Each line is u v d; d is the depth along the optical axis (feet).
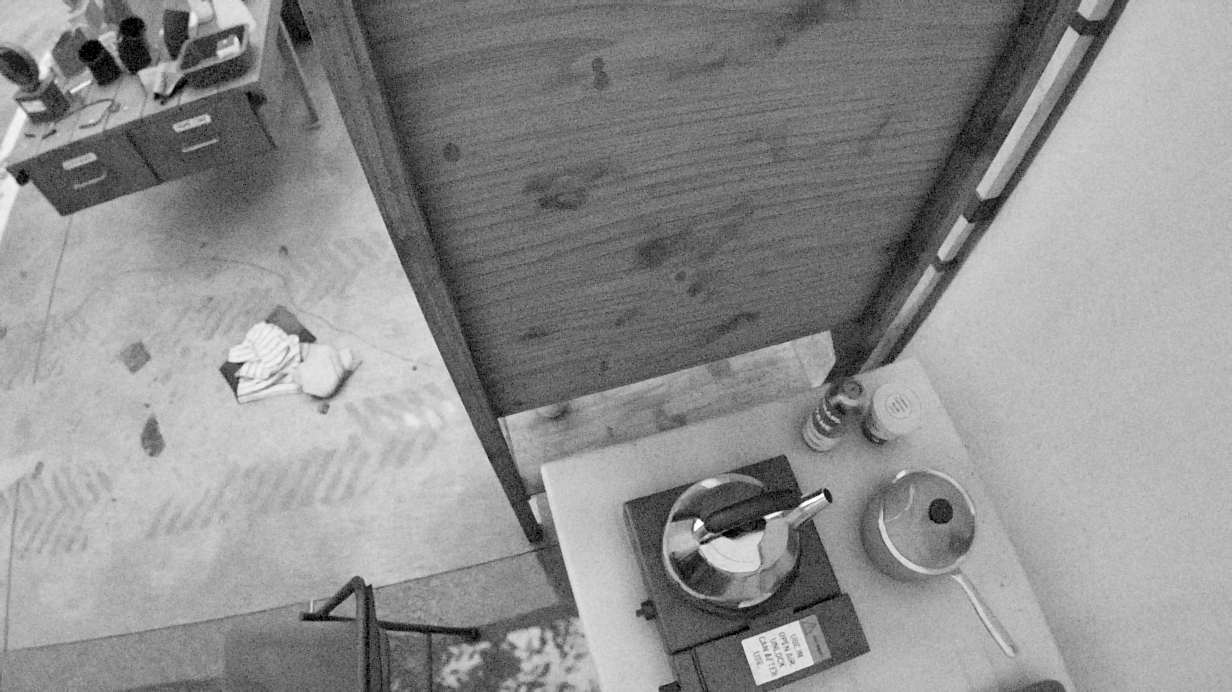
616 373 3.711
